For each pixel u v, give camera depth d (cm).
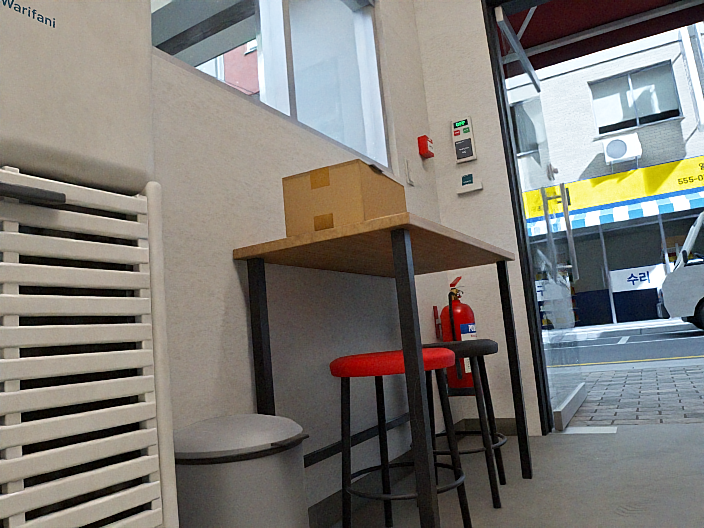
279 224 141.8
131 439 59.8
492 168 246.0
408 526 135.4
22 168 55.4
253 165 135.7
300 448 88.9
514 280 237.1
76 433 54.2
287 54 163.6
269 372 120.6
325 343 152.5
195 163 117.5
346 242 114.7
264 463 80.7
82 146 59.9
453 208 254.3
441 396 129.2
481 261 172.4
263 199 137.3
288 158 150.2
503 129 244.4
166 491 63.0
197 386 108.3
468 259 163.9
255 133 138.4
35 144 55.1
